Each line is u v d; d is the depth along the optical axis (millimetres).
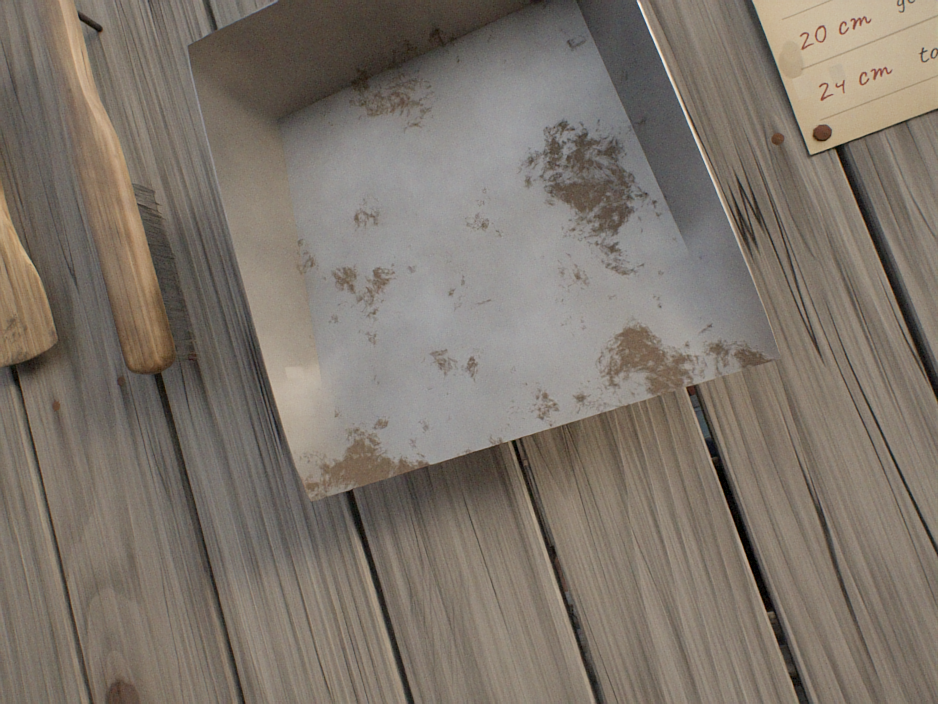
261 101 379
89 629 442
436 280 342
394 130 368
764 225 353
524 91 350
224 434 424
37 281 444
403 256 350
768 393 349
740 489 350
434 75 368
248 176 356
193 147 438
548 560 373
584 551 368
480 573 381
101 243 399
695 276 304
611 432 367
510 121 349
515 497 378
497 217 339
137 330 390
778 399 347
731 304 291
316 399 344
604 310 313
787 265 349
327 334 354
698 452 356
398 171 362
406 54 372
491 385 321
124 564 437
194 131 438
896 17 341
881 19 343
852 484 338
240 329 424
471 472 385
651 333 305
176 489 431
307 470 333
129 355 391
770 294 350
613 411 367
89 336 451
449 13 354
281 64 362
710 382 356
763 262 352
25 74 473
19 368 464
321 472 334
